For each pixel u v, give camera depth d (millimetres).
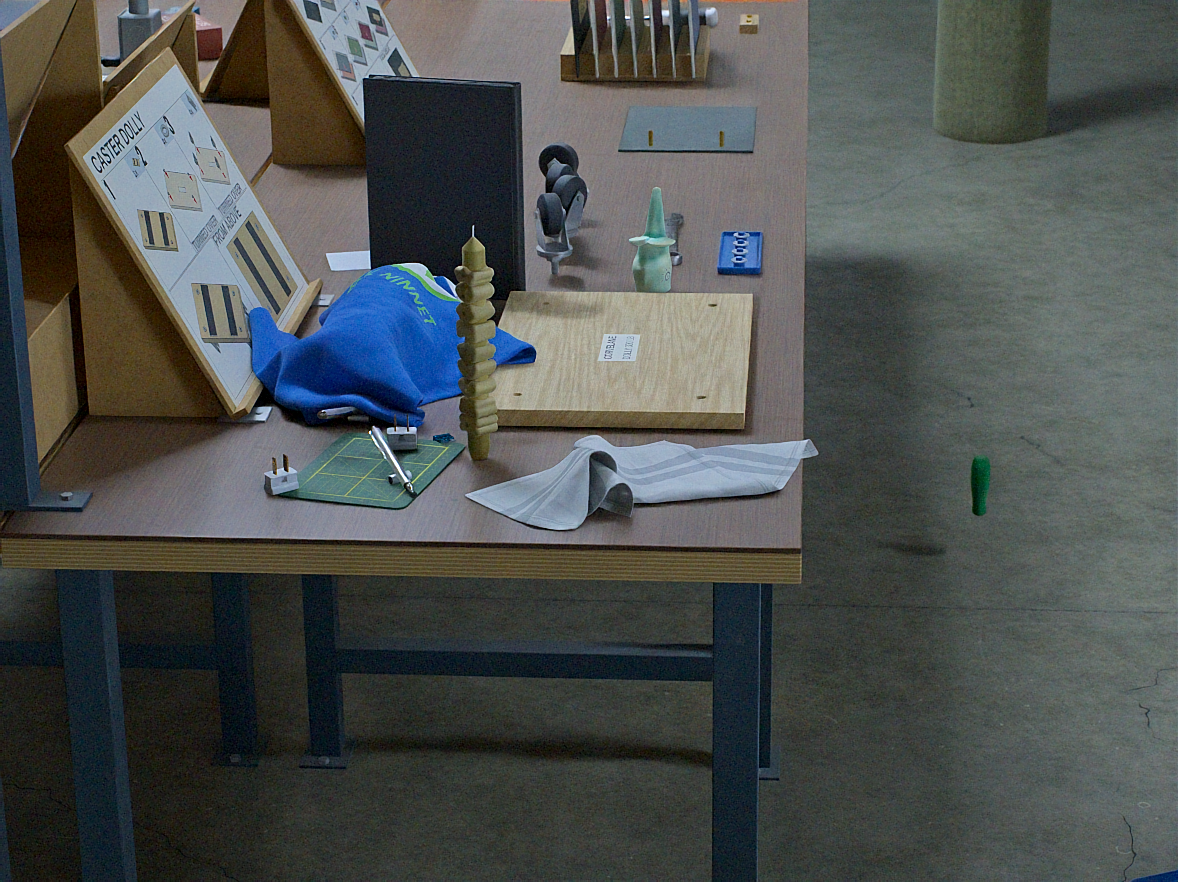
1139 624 4352
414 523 2528
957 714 4058
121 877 2683
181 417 2807
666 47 4245
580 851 3684
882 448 5112
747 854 2618
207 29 4384
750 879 2627
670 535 2492
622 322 3017
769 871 3626
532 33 4555
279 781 3886
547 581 4545
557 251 3221
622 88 4170
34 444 2578
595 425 2755
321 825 3762
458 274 2615
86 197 2733
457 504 2571
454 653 3869
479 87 3084
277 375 2839
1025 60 7178
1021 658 4239
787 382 2885
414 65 4134
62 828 3764
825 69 8104
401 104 3120
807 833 3723
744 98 4098
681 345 2939
